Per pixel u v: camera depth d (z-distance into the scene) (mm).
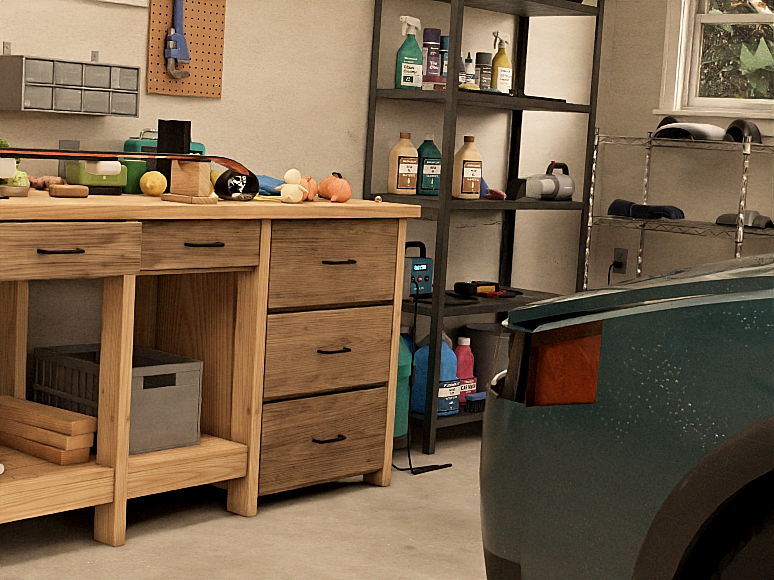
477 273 5543
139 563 3425
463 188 4894
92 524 3731
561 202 5237
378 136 5001
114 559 3444
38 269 3184
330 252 4015
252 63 4499
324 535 3763
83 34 3992
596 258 6188
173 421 3769
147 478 3610
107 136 4100
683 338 2043
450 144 4688
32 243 3164
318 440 4041
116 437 3510
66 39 3951
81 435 3556
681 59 5866
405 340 5010
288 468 3992
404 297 4298
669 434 2061
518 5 5102
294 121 4674
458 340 5101
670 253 5932
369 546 3688
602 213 6157
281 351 3913
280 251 3862
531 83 5664
